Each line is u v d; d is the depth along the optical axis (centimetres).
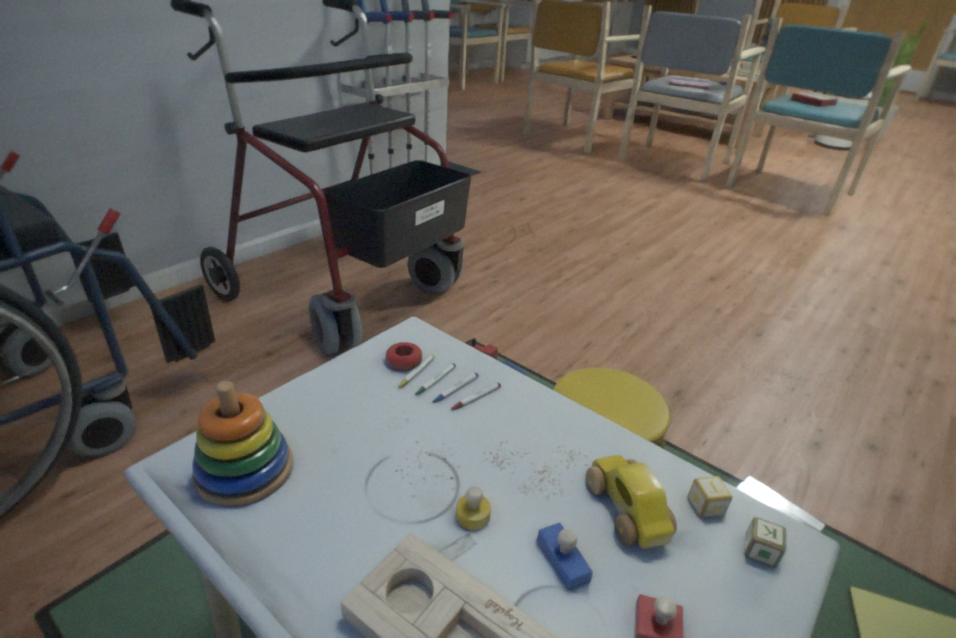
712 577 60.7
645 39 308.4
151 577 106.4
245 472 64.0
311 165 222.5
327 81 213.6
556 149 364.2
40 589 104.2
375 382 85.2
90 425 125.2
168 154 180.0
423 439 75.7
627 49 779.9
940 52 579.1
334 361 89.0
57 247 109.5
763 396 162.5
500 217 264.3
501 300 200.4
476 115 430.6
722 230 264.7
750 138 414.1
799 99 293.7
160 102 172.4
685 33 296.0
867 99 380.0
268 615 54.9
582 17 325.2
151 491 66.4
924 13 582.6
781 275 228.3
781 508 123.2
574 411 82.0
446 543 62.6
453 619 53.2
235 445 62.9
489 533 63.9
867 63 253.6
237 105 149.2
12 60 142.6
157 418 142.7
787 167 356.6
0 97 143.6
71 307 174.4
